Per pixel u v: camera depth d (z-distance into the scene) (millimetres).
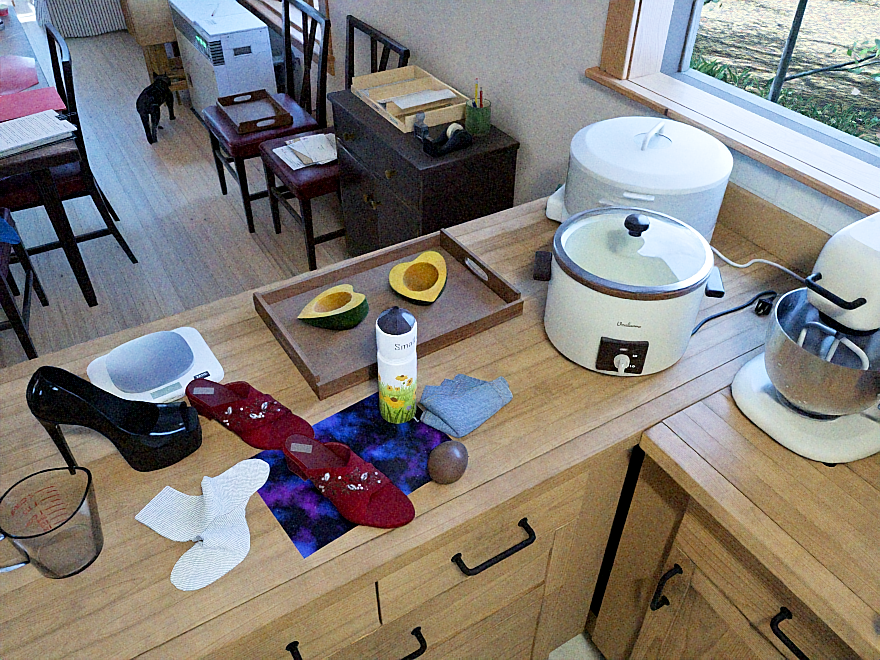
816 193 1437
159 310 2850
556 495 1182
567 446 1133
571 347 1248
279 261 3123
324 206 3492
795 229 1490
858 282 955
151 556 976
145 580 948
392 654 1211
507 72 2220
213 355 1267
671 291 1120
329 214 3434
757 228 1572
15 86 2689
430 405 1152
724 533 1117
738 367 1279
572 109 2011
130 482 1072
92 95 4548
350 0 3021
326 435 1147
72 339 2709
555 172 2177
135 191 3593
